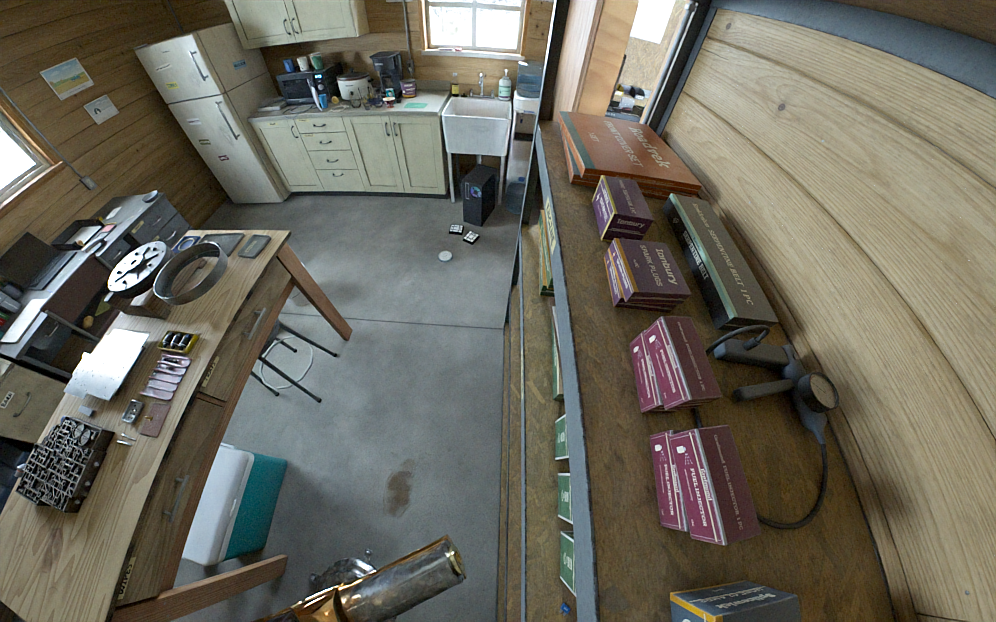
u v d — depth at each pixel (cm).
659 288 33.0
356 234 234.2
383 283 204.6
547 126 73.0
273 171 231.2
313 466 129.0
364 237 232.5
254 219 239.2
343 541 110.8
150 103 154.7
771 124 38.4
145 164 163.3
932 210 17.9
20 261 84.0
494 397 161.8
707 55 51.8
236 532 87.5
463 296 203.4
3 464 60.9
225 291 86.7
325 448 135.2
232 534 85.3
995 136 11.4
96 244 109.8
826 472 23.7
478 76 218.1
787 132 35.6
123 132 139.9
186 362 69.3
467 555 113.8
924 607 12.4
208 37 133.6
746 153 44.7
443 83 221.4
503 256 230.8
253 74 182.0
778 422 28.2
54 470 40.4
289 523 111.2
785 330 37.1
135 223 128.7
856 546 19.3
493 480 135.3
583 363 31.6
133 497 45.9
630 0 110.6
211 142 189.0
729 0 41.7
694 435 20.1
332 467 130.2
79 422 49.7
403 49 197.8
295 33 159.5
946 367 16.4
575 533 25.0
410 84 202.4
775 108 37.2
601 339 33.7
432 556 86.3
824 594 17.0
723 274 37.3
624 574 19.6
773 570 19.0
